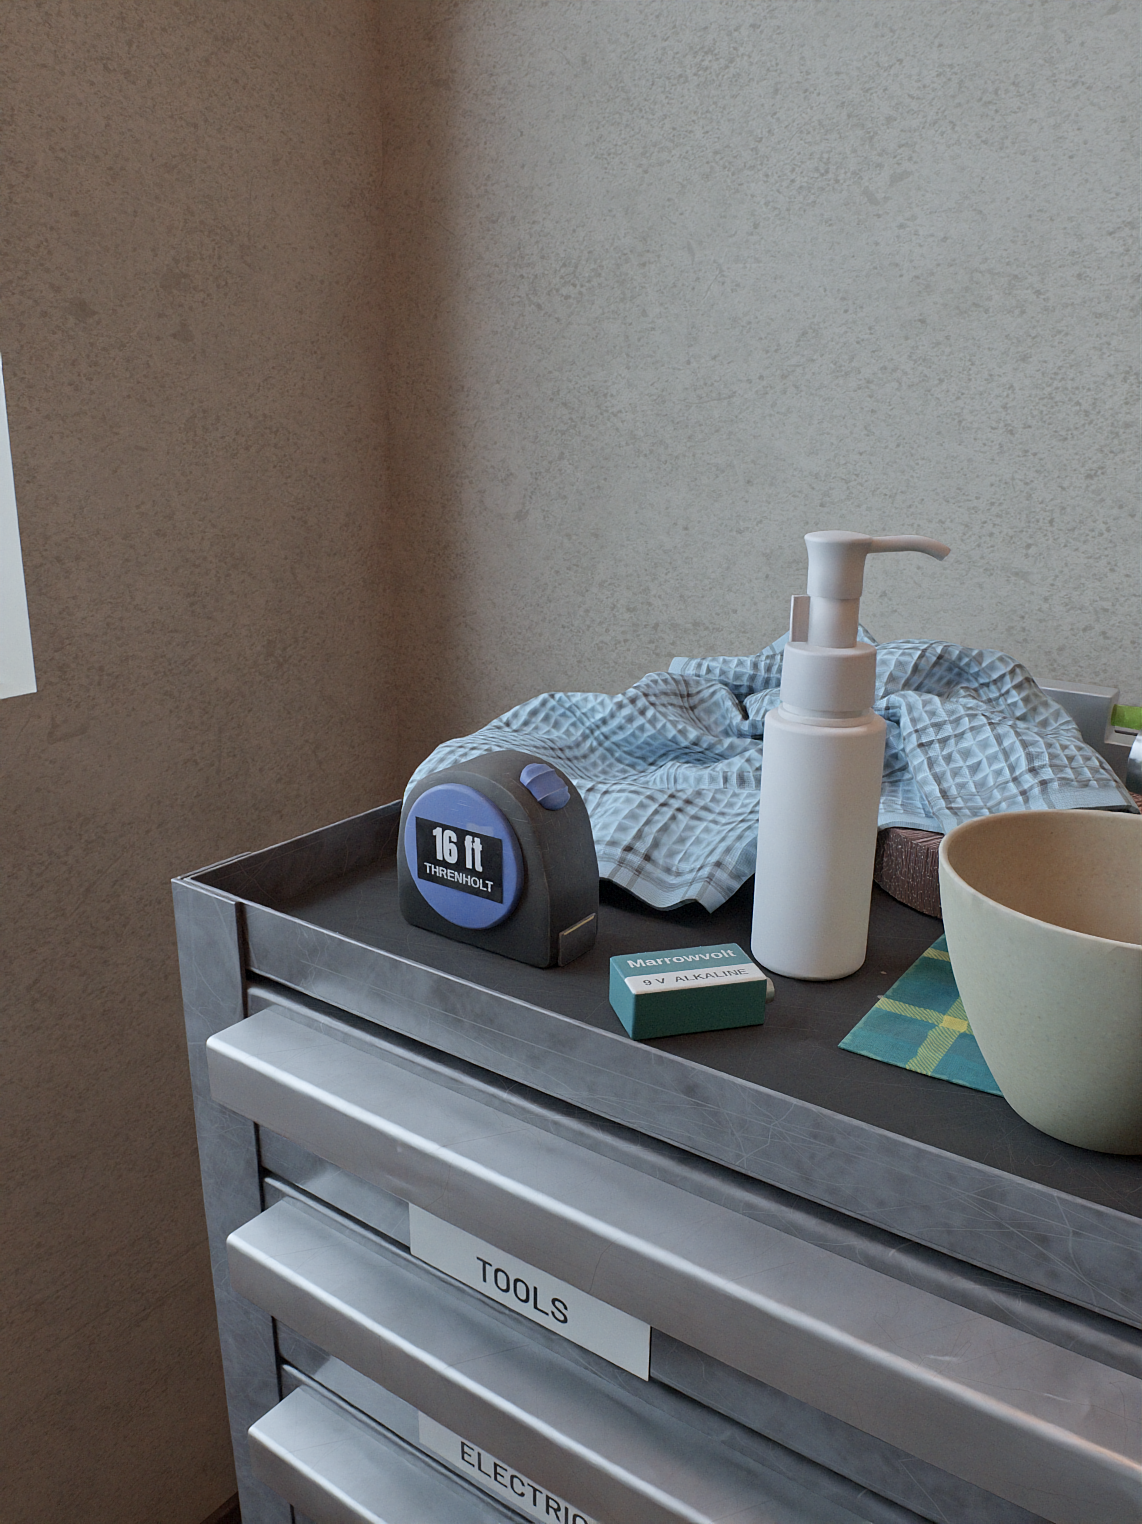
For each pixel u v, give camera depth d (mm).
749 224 782
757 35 748
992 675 542
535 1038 336
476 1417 349
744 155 773
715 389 825
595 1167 324
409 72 913
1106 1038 273
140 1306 947
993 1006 295
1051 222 675
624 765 602
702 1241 295
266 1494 490
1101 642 713
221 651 905
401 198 946
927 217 715
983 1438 246
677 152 800
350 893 466
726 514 842
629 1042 316
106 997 871
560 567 938
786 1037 362
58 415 761
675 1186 316
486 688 1012
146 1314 954
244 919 405
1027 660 742
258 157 850
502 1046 345
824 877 384
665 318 834
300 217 892
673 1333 293
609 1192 313
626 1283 299
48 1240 863
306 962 390
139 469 818
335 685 1011
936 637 773
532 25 841
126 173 768
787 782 381
